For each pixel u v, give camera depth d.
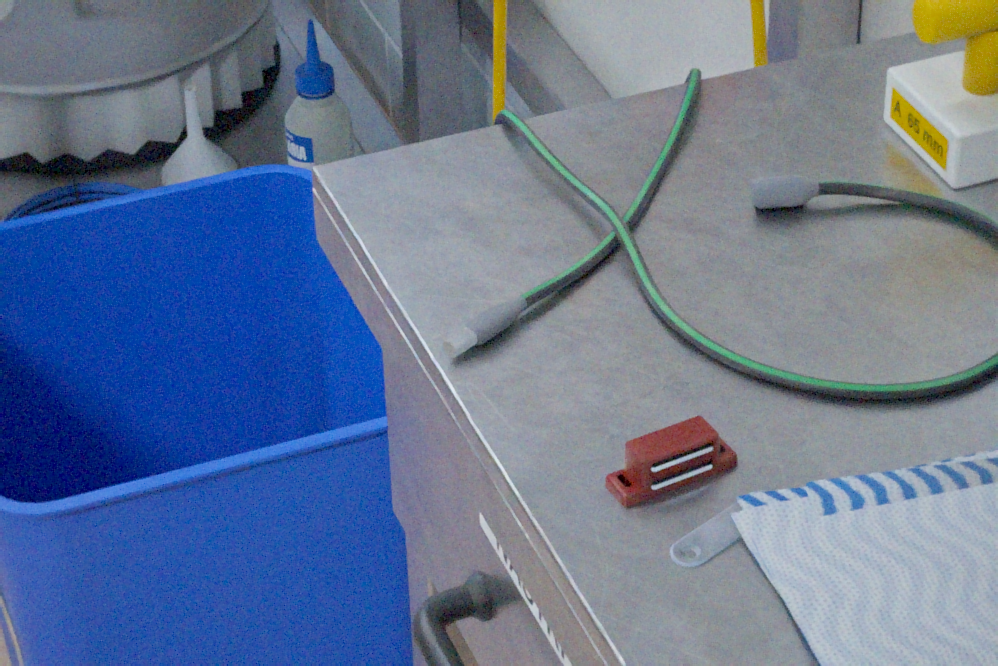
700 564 0.868
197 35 2.254
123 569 1.550
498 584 1.001
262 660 1.644
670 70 1.719
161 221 1.792
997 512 0.880
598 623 0.846
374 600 1.650
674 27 1.693
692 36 1.667
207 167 2.201
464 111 2.189
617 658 0.832
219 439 1.911
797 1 1.398
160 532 1.543
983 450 0.916
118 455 1.884
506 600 0.995
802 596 0.848
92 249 1.783
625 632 0.841
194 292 1.834
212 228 1.811
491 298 1.004
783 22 1.423
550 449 0.923
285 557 1.596
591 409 0.942
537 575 0.899
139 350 1.842
